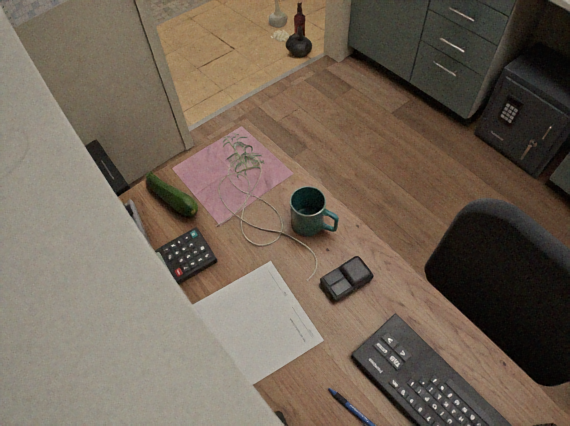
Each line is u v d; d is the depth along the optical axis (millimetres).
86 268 205
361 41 2256
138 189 1016
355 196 1865
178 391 169
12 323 189
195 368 175
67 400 167
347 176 1932
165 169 1048
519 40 1730
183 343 181
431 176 1910
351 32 2275
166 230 943
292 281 857
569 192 1687
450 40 1764
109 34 1380
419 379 713
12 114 281
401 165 1955
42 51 1248
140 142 1843
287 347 778
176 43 2644
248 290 849
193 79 2406
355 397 721
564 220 1737
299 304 827
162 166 2025
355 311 814
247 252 901
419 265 1657
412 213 1800
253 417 162
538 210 1775
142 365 176
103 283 200
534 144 1746
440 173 1918
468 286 862
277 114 2192
